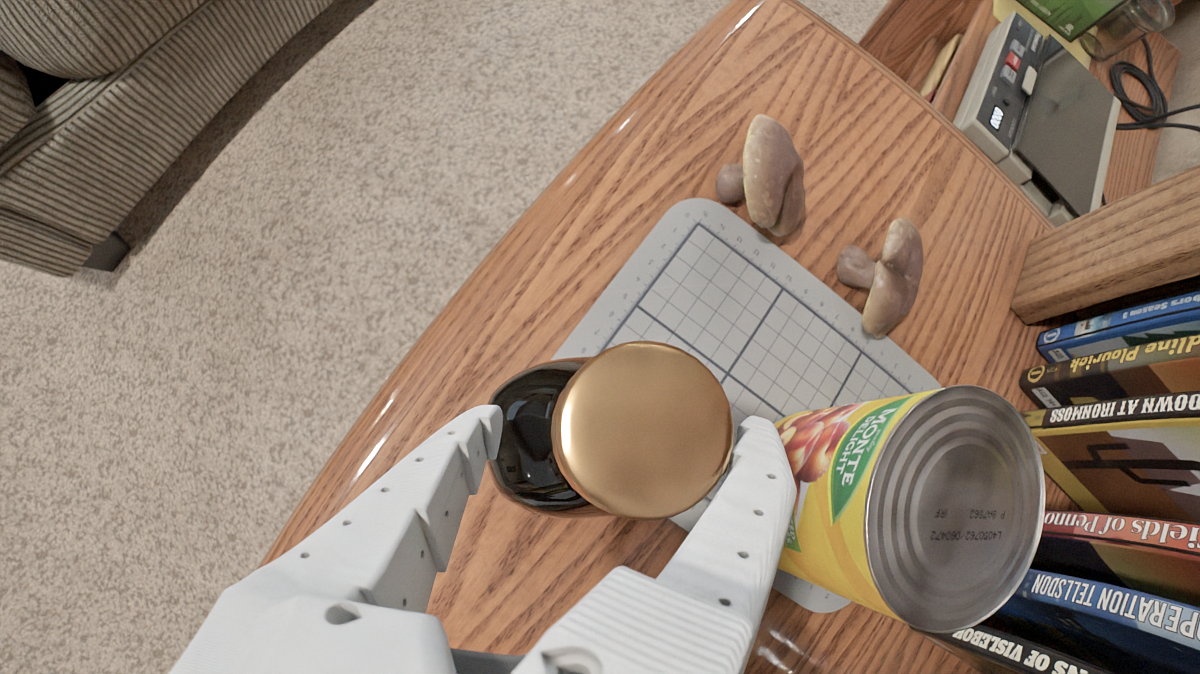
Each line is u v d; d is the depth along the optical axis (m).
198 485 0.809
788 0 0.303
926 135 0.299
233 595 0.058
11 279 0.802
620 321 0.242
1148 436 0.184
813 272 0.265
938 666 0.237
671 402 0.095
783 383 0.248
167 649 0.735
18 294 0.799
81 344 0.806
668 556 0.229
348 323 0.920
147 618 0.739
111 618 0.727
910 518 0.140
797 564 0.188
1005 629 0.247
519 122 1.046
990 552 0.142
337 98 0.995
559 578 0.220
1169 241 0.182
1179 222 0.182
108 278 0.839
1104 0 0.493
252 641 0.051
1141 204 0.210
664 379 0.096
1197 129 0.453
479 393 0.229
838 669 0.229
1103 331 0.232
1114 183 0.517
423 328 0.941
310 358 0.896
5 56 0.584
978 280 0.284
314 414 0.879
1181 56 0.641
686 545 0.079
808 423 0.207
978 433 0.149
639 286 0.246
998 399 0.153
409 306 0.944
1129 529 0.156
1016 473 0.148
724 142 0.272
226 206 0.915
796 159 0.237
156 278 0.861
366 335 0.922
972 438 0.148
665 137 0.267
